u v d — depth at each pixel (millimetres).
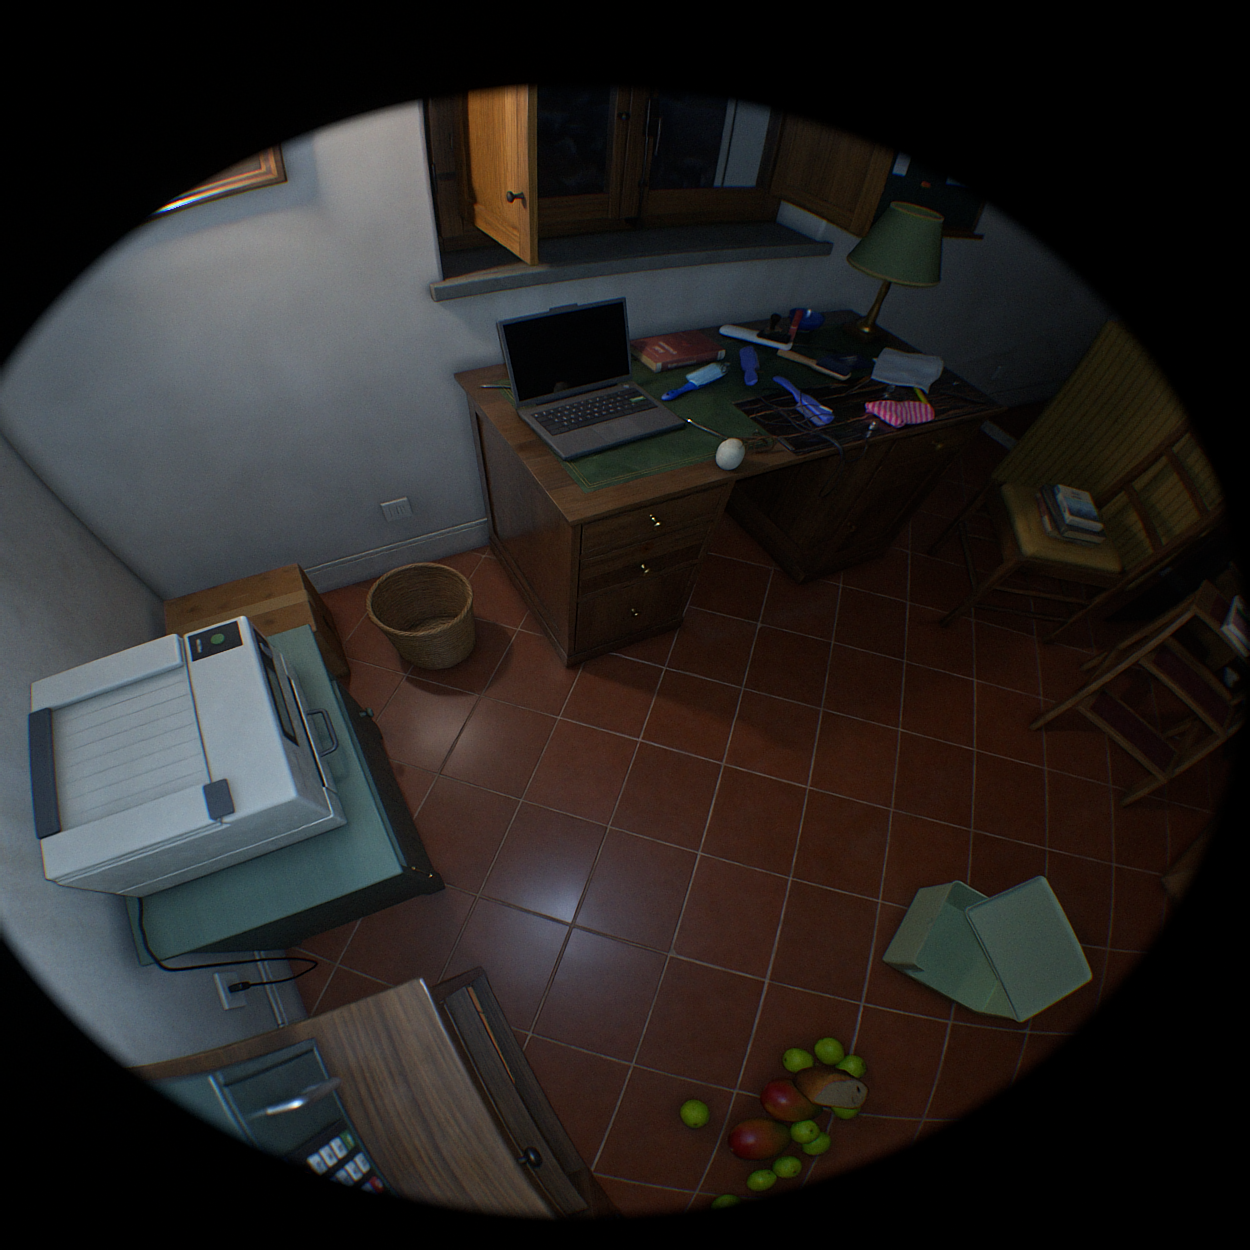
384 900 1220
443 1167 531
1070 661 1892
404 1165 528
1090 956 1331
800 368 1500
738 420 1341
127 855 688
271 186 877
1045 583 2098
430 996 642
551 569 1501
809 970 1338
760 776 1628
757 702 1762
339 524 1728
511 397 1362
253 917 850
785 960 1352
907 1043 1234
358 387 1359
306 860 906
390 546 1895
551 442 1240
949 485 2402
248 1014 1035
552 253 1313
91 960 708
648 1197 1032
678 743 1677
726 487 1297
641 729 1698
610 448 1261
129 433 1188
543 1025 1258
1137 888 1435
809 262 1542
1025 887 1295
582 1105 1160
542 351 1235
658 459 1245
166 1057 723
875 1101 1156
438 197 1149
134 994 756
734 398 1395
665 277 1424
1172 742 1714
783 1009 1286
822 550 1856
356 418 1435
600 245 1356
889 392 1453
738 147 1498
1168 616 1495
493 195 999
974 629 1955
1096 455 1761
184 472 1343
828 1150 1089
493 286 1242
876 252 1344
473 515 1947
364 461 1565
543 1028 1254
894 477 1606
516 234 997
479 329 1356
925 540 2195
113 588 1361
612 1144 1110
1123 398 1573
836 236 1485
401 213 1037
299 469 1494
